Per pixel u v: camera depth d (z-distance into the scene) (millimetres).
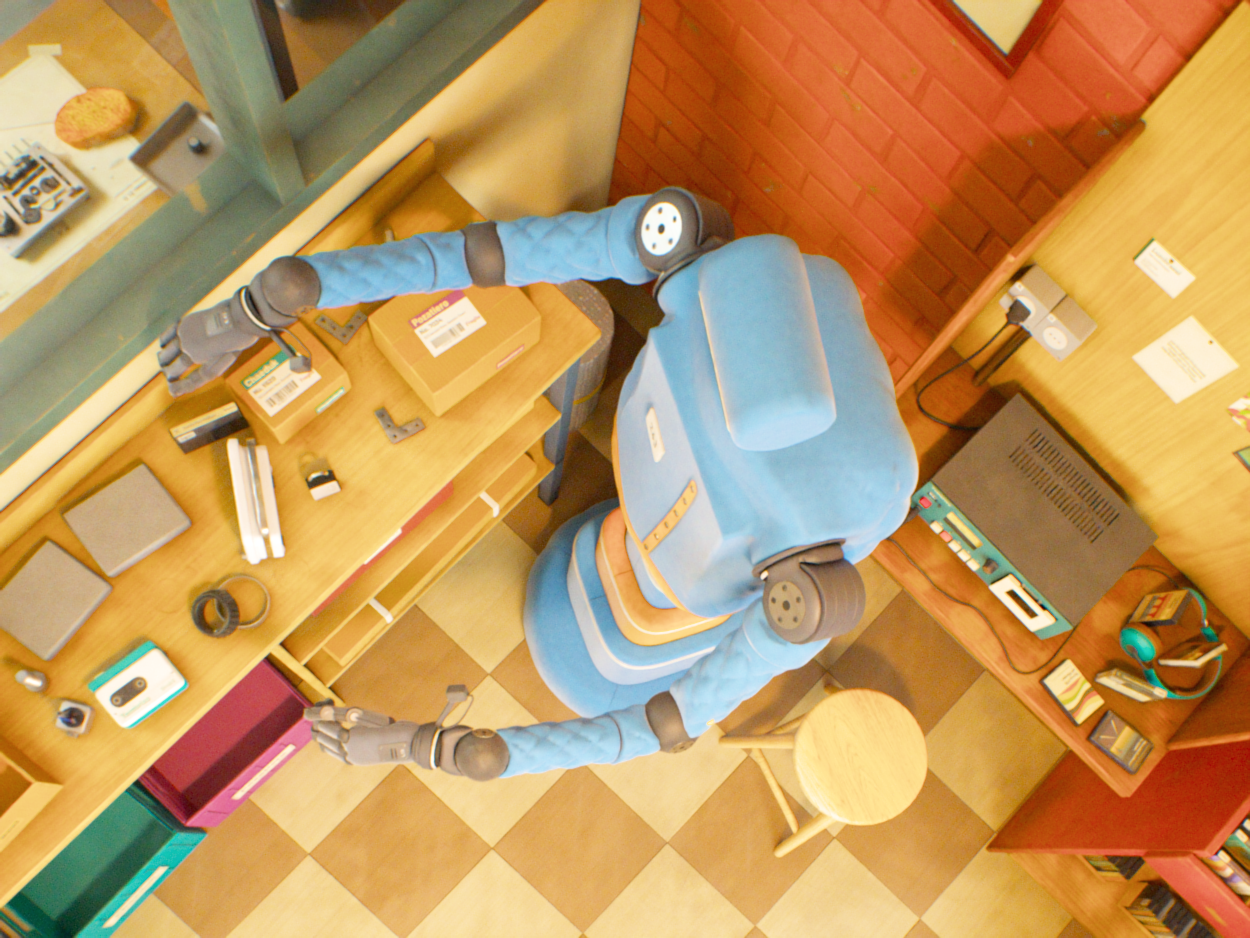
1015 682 2011
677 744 1580
